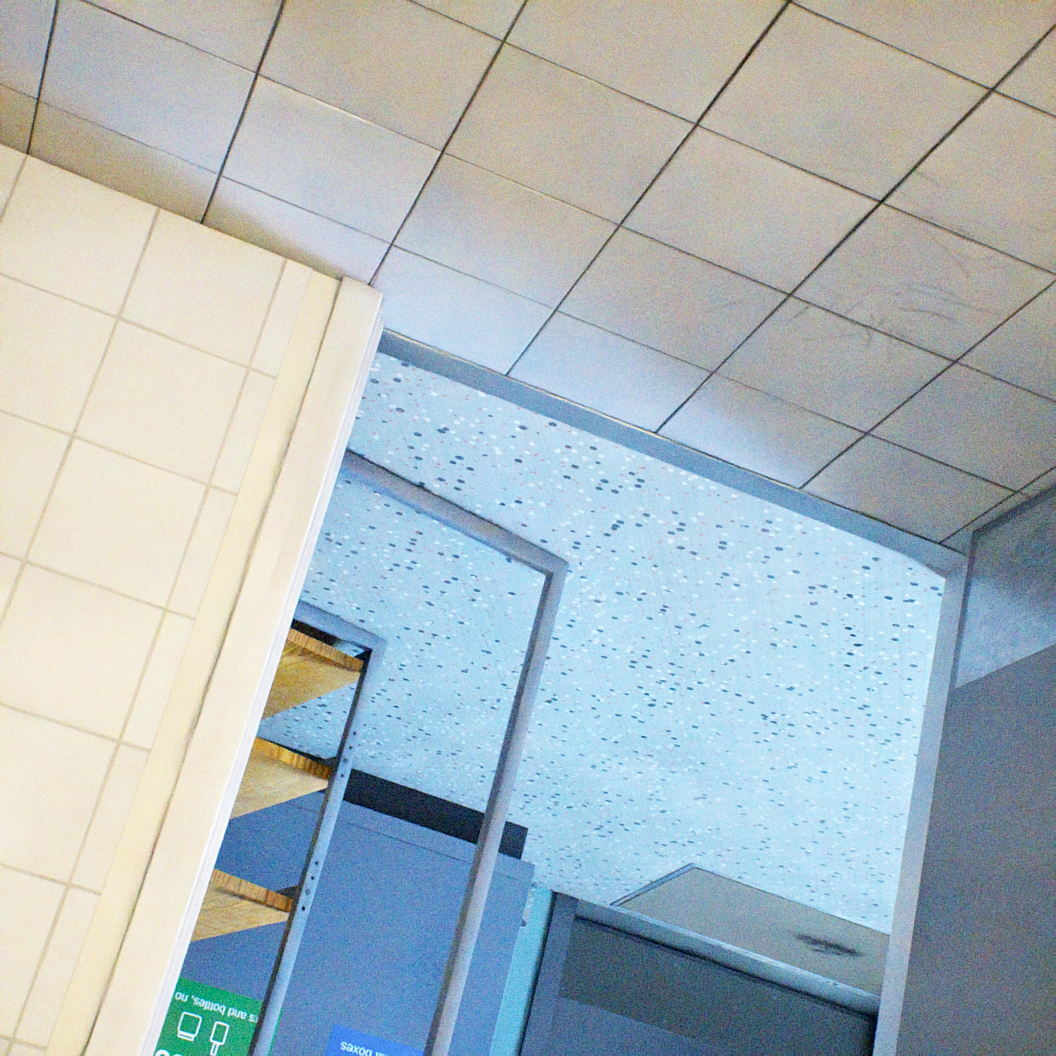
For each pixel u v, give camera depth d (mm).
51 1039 1980
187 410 2244
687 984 4614
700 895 4224
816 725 3255
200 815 2086
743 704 3249
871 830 3634
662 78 1910
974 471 2423
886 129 1902
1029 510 2422
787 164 1983
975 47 1779
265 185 2230
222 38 2016
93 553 2152
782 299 2191
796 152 1962
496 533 2860
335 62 2006
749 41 1838
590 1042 4494
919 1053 2213
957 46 1783
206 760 2107
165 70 2086
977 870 2236
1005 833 2210
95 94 2154
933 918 2285
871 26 1784
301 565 2232
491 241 2222
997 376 2229
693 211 2085
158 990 2016
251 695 2150
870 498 2541
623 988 4561
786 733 3316
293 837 3899
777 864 3935
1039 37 1752
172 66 2077
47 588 2123
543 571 2904
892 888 3896
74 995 2000
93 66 2111
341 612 3302
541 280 2269
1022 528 2421
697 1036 4580
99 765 2077
